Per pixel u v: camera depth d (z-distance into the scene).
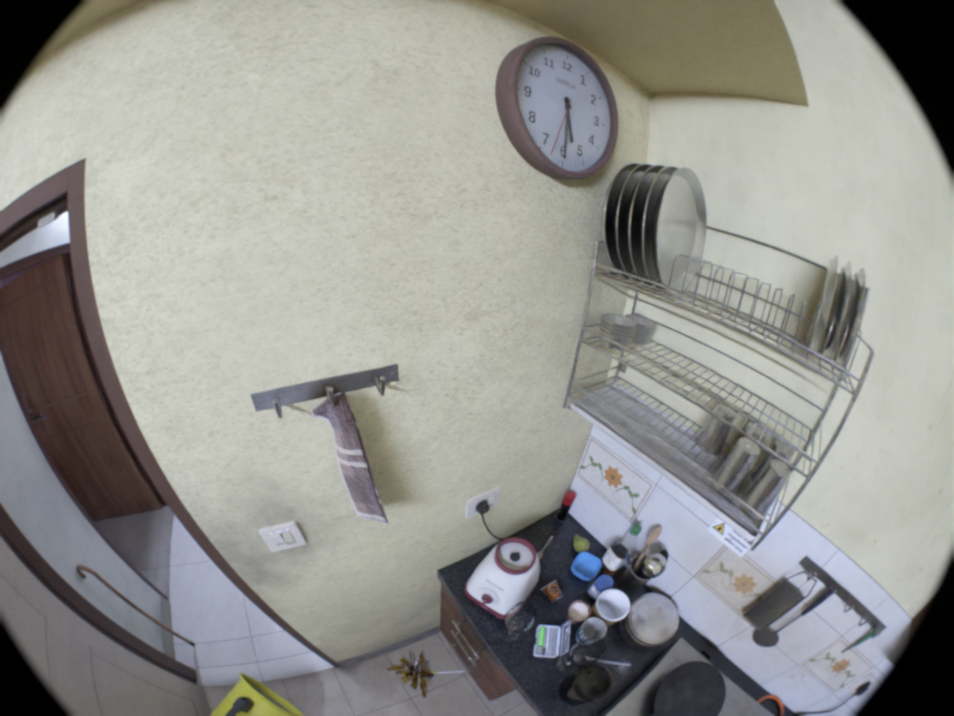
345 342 0.492
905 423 0.173
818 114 0.207
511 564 0.830
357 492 0.577
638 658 0.624
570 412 0.927
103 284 0.244
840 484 0.329
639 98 0.551
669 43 0.301
